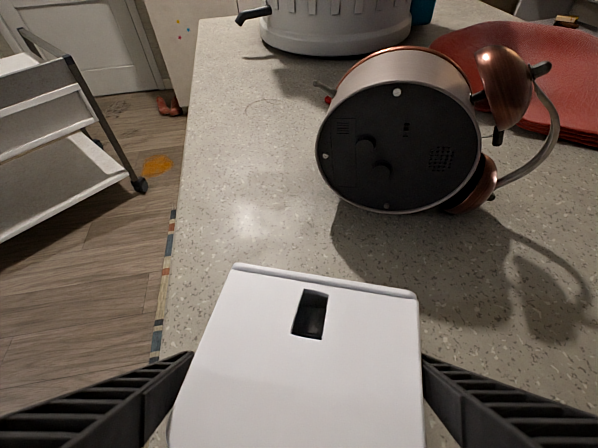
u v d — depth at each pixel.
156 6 1.717
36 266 1.384
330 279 0.128
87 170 1.581
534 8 2.020
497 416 0.071
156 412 0.092
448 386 0.091
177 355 0.122
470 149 0.201
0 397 1.027
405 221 0.255
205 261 0.237
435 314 0.200
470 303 0.204
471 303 0.204
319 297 0.138
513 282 0.213
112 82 2.444
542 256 0.226
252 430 0.095
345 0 0.427
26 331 1.179
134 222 1.540
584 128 0.310
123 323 1.183
